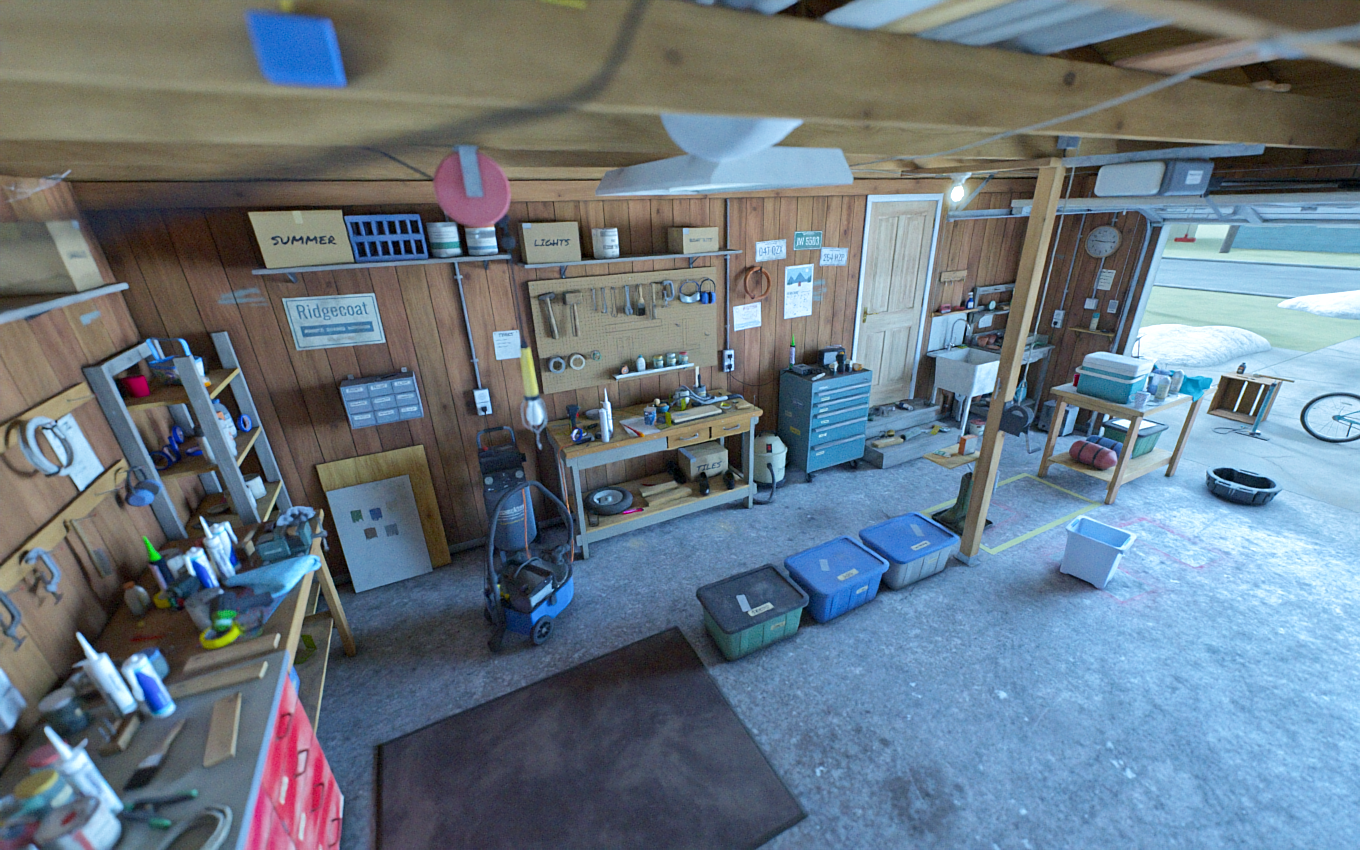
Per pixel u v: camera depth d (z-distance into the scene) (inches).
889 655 118.25
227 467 103.13
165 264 108.07
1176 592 134.64
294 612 82.60
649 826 86.61
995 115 57.72
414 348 134.99
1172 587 136.38
